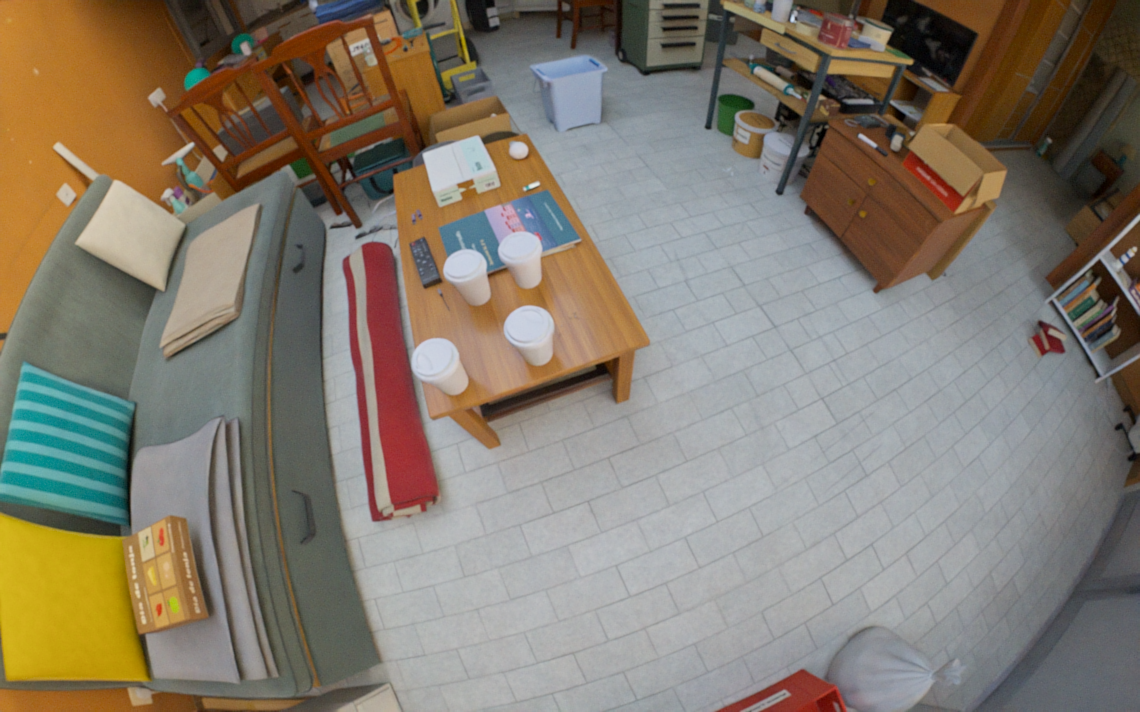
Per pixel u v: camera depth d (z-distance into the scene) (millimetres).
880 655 651
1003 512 917
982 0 956
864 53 995
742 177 1703
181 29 1208
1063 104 1756
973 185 816
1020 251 1515
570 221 993
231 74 875
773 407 1171
